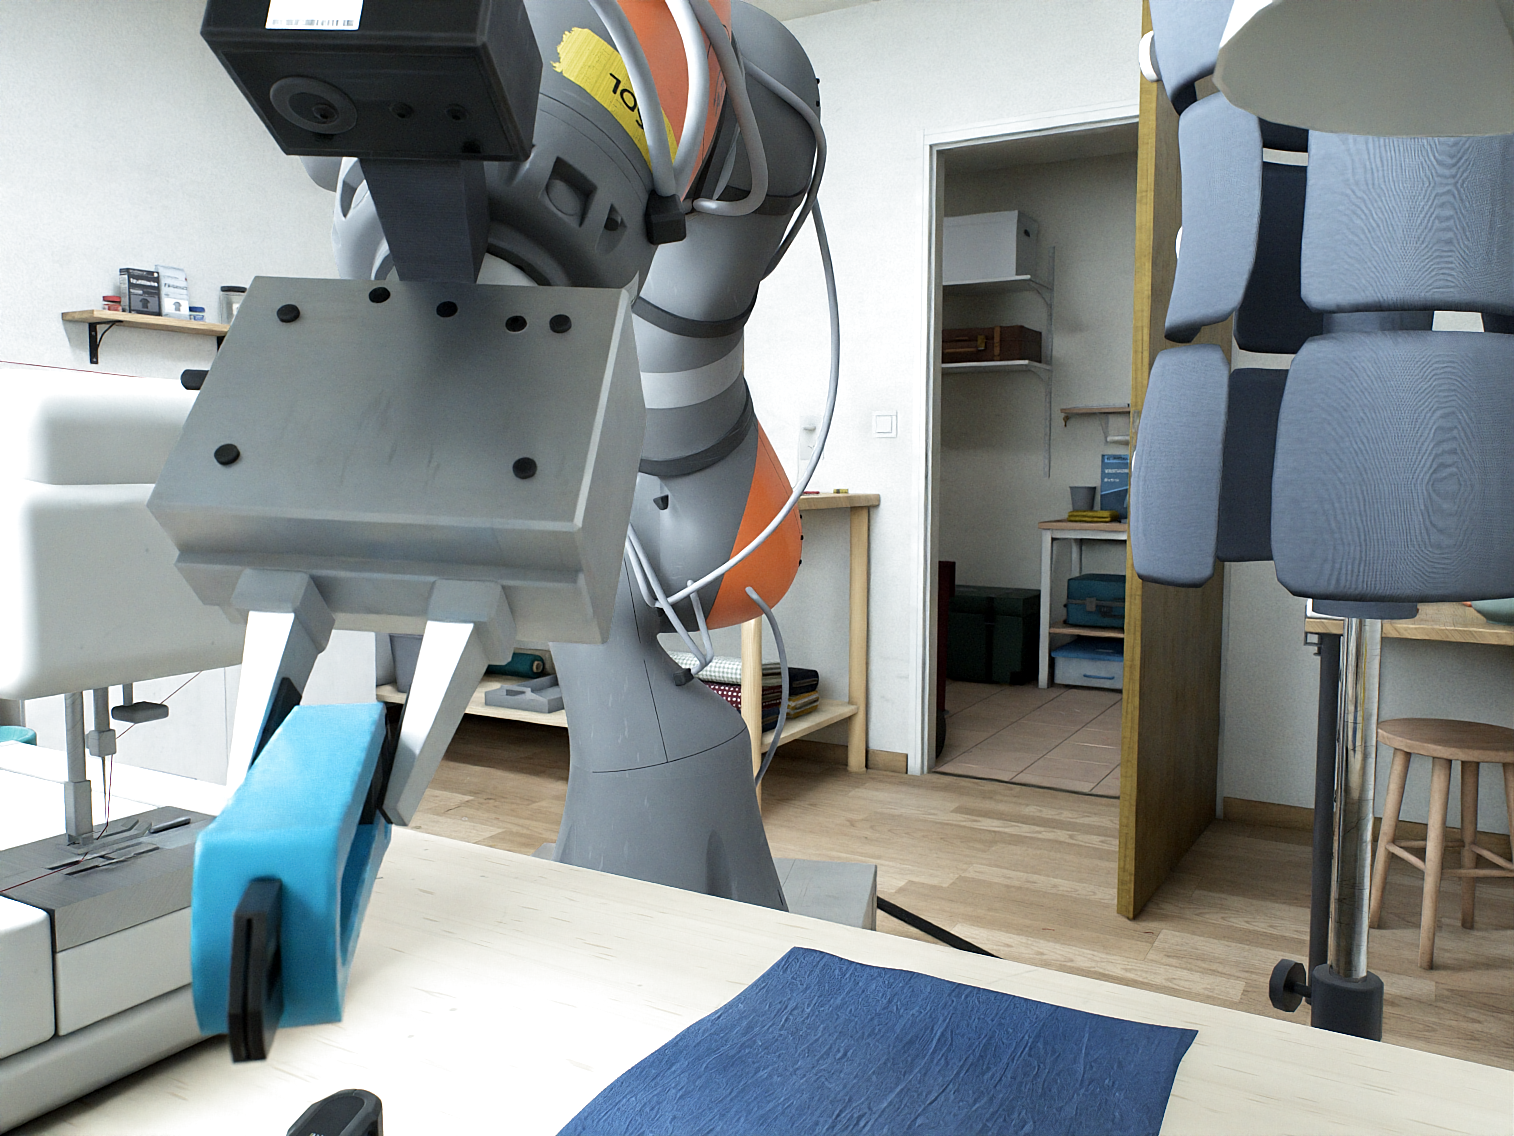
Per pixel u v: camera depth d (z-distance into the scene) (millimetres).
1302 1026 542
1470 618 2140
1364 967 772
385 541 297
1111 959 2394
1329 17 249
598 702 1047
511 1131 455
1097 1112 468
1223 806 3332
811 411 3911
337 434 305
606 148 364
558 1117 464
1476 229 636
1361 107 260
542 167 346
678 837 1039
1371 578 626
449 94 281
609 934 644
